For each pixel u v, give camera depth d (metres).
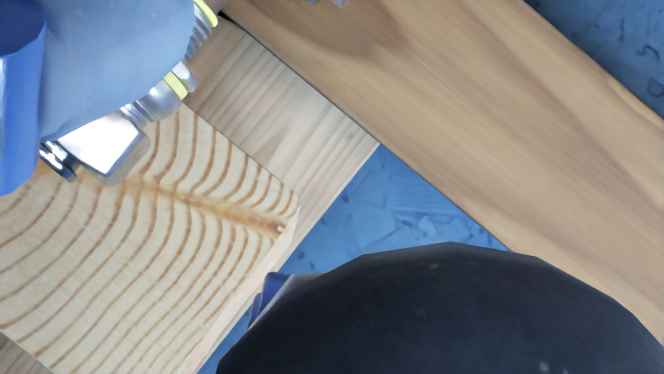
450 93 0.643
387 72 0.641
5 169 0.135
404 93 0.642
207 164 0.429
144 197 0.426
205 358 0.766
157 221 0.426
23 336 0.418
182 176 0.428
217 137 0.430
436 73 0.642
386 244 0.788
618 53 0.787
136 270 0.424
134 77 0.146
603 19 0.785
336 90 0.641
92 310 0.421
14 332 0.418
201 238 0.428
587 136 0.647
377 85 0.641
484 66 0.643
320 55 0.639
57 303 0.420
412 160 0.644
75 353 0.420
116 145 0.367
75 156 0.362
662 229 0.651
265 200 0.431
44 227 0.421
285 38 0.638
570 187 0.648
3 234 0.419
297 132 0.760
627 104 0.646
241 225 0.430
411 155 0.644
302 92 0.759
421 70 0.642
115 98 0.145
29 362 0.762
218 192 0.429
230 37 0.716
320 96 0.760
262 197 0.431
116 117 0.365
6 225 0.419
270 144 0.760
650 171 0.649
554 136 0.646
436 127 0.644
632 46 0.787
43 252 0.420
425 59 0.641
